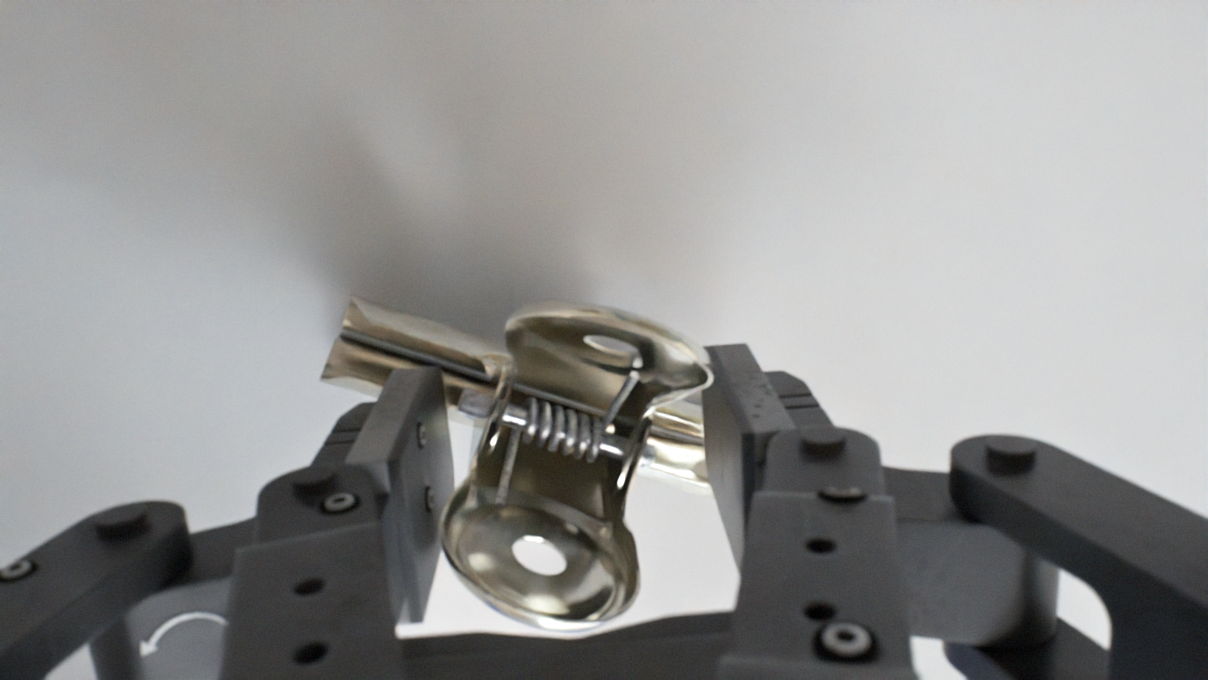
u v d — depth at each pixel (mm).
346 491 102
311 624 70
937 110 194
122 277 169
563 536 143
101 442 171
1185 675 76
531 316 126
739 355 139
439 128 177
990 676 99
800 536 77
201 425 174
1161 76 203
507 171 180
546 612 126
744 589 71
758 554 75
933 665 207
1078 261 204
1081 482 93
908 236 196
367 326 173
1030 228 201
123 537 95
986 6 194
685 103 185
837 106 190
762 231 190
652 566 193
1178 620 76
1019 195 200
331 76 172
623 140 183
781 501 83
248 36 169
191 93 168
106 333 169
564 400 186
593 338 186
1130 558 80
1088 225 203
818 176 191
